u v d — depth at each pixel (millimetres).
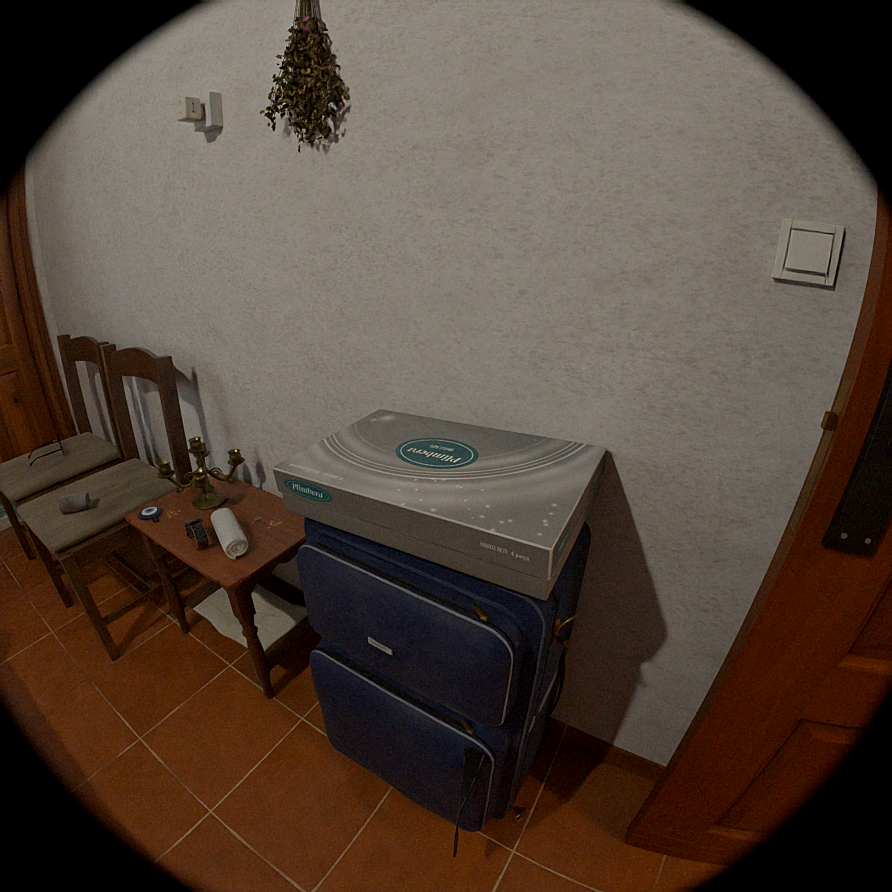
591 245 689
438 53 683
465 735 740
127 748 1067
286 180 947
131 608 1360
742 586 758
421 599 680
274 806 979
